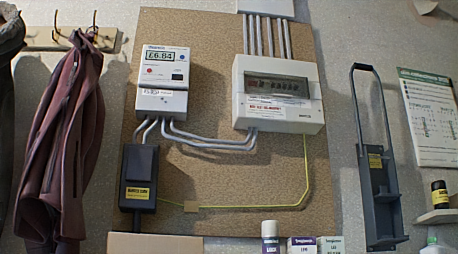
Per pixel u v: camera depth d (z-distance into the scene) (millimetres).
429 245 1026
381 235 1104
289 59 1285
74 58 1000
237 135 1150
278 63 1177
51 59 1180
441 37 1526
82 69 1019
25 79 1138
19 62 1159
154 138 1107
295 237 962
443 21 1579
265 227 988
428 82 1390
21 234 846
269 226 984
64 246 847
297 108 1122
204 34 1281
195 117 1153
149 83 1091
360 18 1466
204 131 1139
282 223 1064
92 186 1042
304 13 1420
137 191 971
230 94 1202
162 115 1103
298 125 1125
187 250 753
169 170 1076
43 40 1184
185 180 1072
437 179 1222
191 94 1181
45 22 1236
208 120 1155
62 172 823
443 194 1090
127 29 1268
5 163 921
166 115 1103
